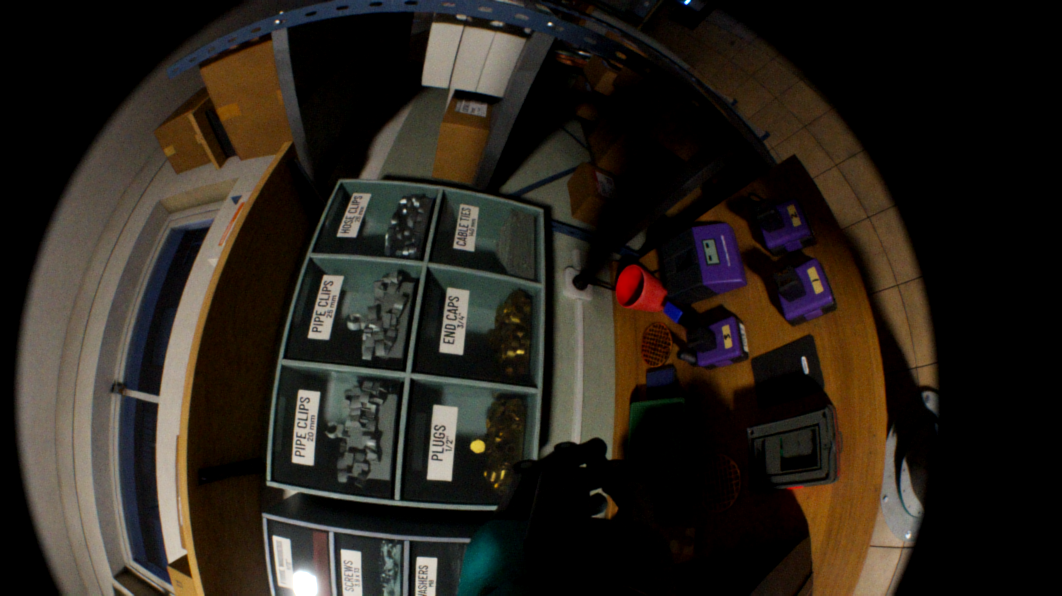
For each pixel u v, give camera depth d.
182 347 0.458
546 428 0.632
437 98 0.689
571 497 0.066
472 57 0.246
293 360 0.395
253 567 0.404
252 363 0.435
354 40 0.273
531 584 0.059
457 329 0.456
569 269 0.671
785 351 0.278
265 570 0.453
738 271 0.342
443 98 0.694
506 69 0.268
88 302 0.298
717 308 0.428
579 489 0.068
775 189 0.222
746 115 0.514
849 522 0.115
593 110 0.623
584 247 0.715
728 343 0.368
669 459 0.531
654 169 0.473
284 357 0.397
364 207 0.442
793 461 0.225
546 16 0.125
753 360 0.346
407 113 0.653
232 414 0.379
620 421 0.650
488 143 0.418
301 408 0.391
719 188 0.464
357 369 0.417
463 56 0.244
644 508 0.112
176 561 0.263
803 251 0.209
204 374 0.292
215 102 0.180
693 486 0.456
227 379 0.356
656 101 0.284
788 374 0.273
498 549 0.085
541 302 0.494
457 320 0.457
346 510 0.456
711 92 0.392
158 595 0.377
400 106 0.652
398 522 0.442
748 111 0.482
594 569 0.065
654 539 0.078
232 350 0.361
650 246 0.788
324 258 0.424
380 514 0.469
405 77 0.679
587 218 0.664
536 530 0.057
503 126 0.370
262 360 0.473
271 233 0.392
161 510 0.394
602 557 0.068
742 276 0.340
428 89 0.689
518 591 0.066
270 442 0.374
